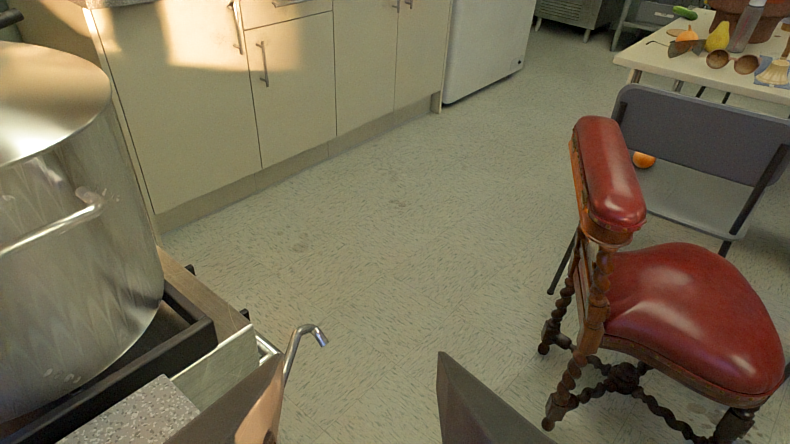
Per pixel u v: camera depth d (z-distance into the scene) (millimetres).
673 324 1193
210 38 1815
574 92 3504
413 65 2743
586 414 1547
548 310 1874
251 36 1932
